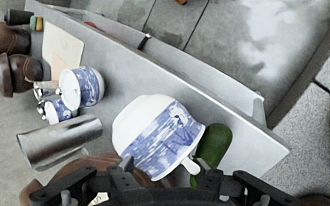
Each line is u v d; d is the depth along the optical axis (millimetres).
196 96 253
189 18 771
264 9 570
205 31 748
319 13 442
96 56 360
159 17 859
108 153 276
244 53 679
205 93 247
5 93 459
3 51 516
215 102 238
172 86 271
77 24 378
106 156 258
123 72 324
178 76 267
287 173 459
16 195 333
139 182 219
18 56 486
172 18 820
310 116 389
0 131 471
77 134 349
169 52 713
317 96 366
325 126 364
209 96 243
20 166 415
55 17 443
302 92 402
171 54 711
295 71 572
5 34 500
